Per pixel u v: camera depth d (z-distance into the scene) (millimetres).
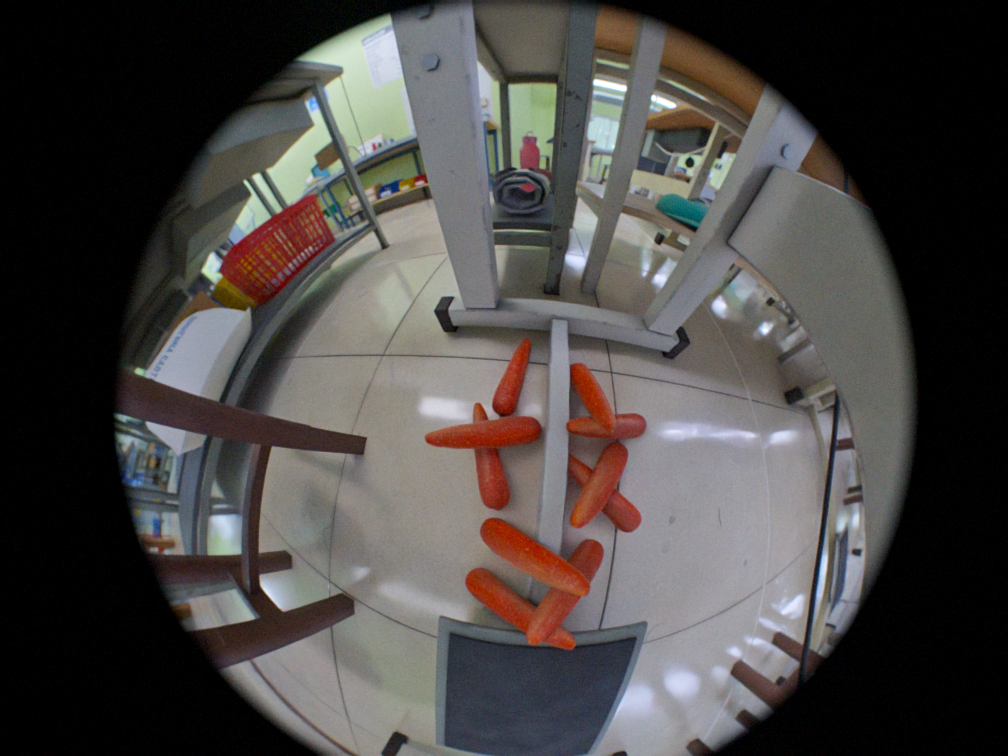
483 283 245
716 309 425
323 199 889
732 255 105
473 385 305
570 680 66
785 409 256
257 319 276
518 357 287
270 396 319
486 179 124
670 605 140
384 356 341
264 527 166
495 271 242
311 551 173
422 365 326
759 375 309
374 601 155
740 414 264
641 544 195
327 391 313
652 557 183
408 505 228
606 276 446
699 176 253
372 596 158
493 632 102
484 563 197
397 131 666
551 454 205
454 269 223
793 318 472
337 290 521
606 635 92
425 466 253
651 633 123
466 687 62
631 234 663
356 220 1648
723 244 102
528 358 301
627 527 180
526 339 314
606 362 320
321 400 304
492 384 305
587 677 66
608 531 209
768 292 600
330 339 387
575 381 250
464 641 93
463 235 175
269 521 176
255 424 87
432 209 994
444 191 122
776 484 182
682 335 268
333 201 969
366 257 641
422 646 128
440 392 302
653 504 218
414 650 122
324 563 168
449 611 162
